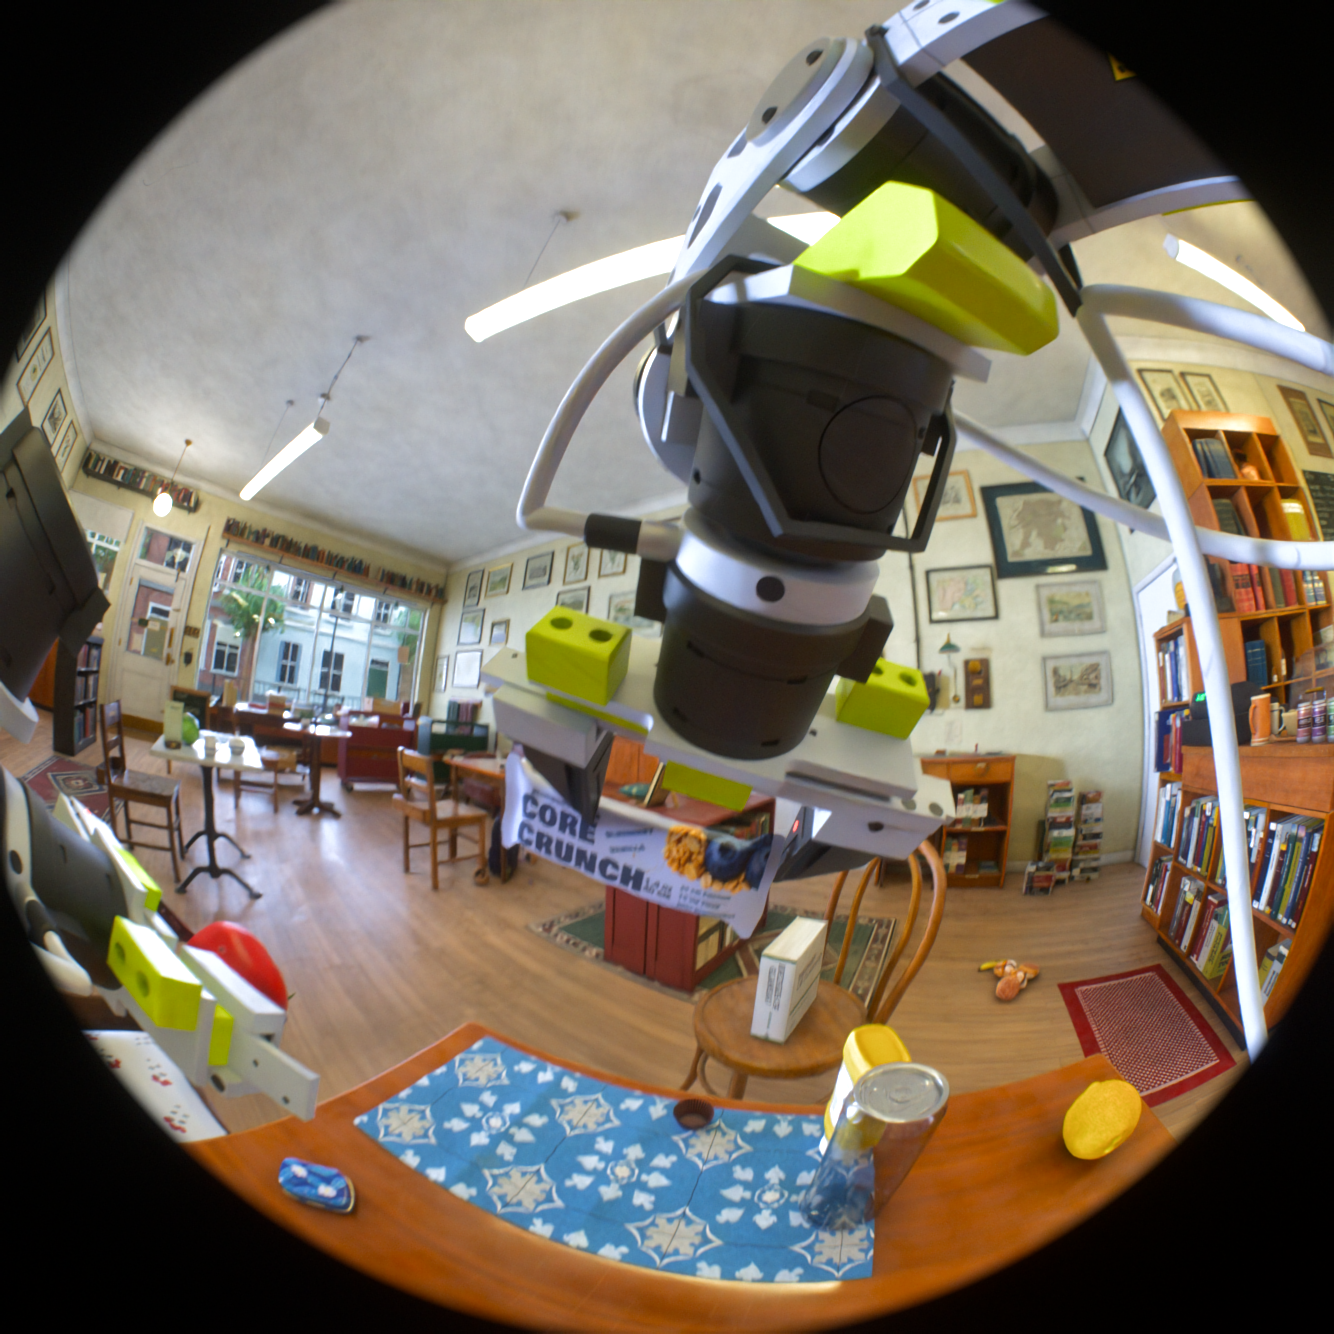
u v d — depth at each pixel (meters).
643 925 1.545
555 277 1.258
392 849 2.478
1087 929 1.182
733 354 0.081
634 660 0.163
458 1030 0.319
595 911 2.131
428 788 2.130
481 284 1.952
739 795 0.133
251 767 1.247
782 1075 0.517
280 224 0.987
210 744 1.137
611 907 1.643
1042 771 2.340
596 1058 0.915
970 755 2.526
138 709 2.518
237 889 1.135
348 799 3.419
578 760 0.165
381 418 3.120
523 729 0.166
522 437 3.626
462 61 0.496
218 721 2.533
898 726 0.145
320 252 1.337
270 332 1.775
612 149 1.173
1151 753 1.756
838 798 0.137
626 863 0.201
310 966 0.917
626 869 0.200
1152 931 0.850
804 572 0.100
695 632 0.112
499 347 2.518
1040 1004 0.822
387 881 1.943
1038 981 0.970
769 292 0.065
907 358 0.067
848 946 0.846
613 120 1.006
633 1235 0.080
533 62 0.611
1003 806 2.372
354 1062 0.565
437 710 6.560
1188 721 0.928
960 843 2.319
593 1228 0.084
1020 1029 0.737
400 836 2.800
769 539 0.094
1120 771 1.963
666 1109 0.244
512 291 2.046
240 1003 0.050
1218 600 0.952
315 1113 0.103
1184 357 1.154
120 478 2.056
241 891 1.140
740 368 0.082
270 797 2.650
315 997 0.764
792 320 0.068
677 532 0.119
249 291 1.332
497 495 4.704
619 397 3.123
